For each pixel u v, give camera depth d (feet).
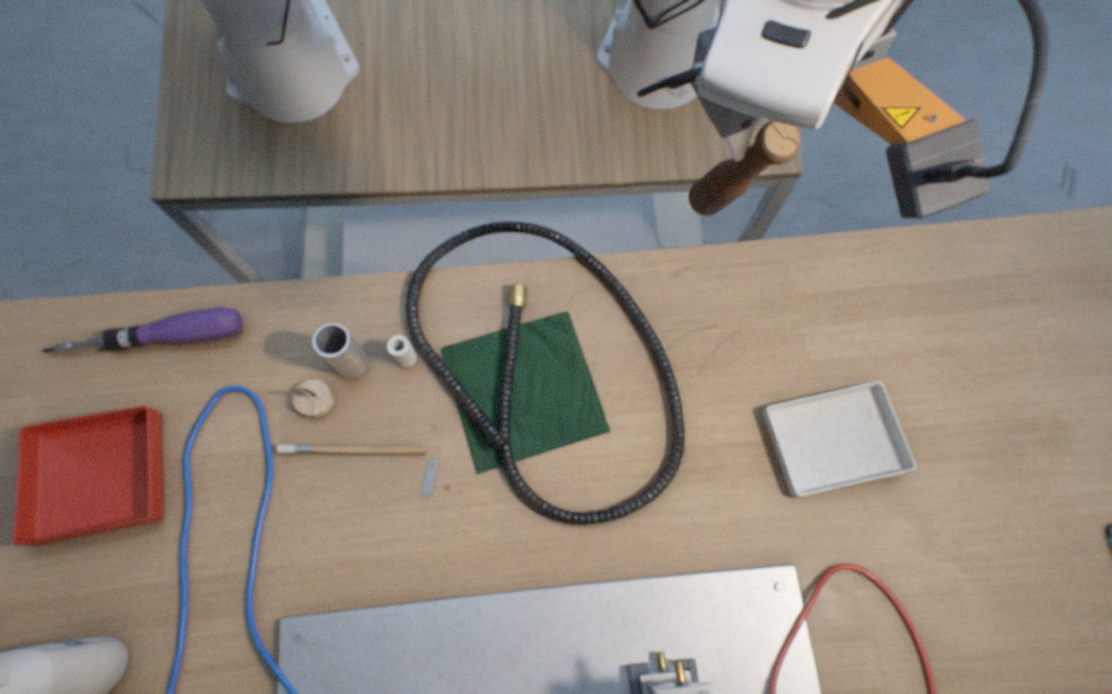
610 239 5.369
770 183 3.728
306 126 3.690
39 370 2.848
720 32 1.242
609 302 2.948
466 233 2.987
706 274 2.987
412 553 2.661
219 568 2.644
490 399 2.822
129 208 6.306
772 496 2.731
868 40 1.270
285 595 2.619
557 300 2.949
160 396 2.822
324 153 3.648
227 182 3.596
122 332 2.816
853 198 6.397
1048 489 2.752
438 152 3.658
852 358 2.888
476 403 2.771
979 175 1.095
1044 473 2.768
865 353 2.895
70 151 6.450
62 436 2.768
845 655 2.580
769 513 2.714
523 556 2.661
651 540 2.681
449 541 2.674
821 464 2.759
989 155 6.520
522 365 2.863
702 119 3.724
